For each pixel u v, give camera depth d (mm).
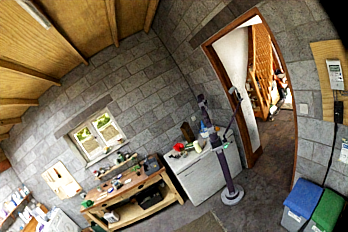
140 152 2359
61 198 2312
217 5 722
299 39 273
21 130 2028
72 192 2317
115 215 2034
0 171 1665
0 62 636
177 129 2370
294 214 422
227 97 1514
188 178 1640
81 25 1128
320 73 219
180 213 1828
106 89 2135
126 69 2121
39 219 1723
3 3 221
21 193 1912
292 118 1628
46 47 1075
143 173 1939
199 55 1494
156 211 1966
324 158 305
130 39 2039
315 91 325
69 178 2267
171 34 1706
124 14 1346
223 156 1307
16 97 1396
